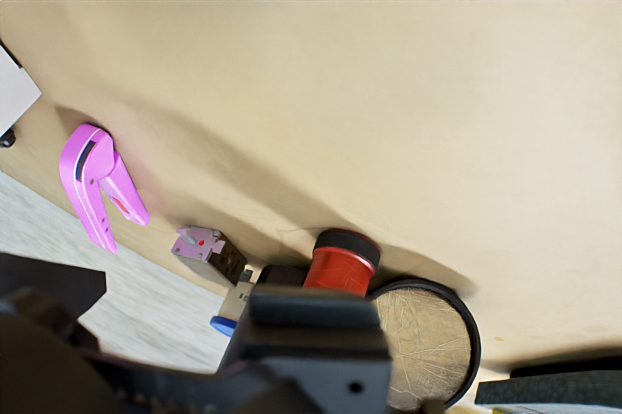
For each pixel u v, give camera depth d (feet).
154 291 1.607
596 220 0.460
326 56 0.424
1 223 1.474
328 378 0.207
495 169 0.470
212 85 0.532
